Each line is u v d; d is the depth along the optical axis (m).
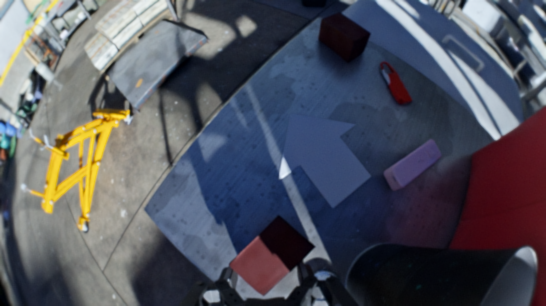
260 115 0.295
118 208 1.054
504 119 0.337
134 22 1.392
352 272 0.205
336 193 0.254
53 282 0.696
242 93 0.310
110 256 0.930
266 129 0.288
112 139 1.238
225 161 0.272
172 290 0.889
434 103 0.304
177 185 0.260
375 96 0.307
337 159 0.270
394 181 0.240
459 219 0.231
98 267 0.879
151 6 1.441
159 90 1.375
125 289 0.850
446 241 0.221
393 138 0.281
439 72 0.378
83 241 0.936
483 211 0.180
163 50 1.429
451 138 0.280
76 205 1.036
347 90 0.310
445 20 0.473
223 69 1.416
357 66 0.329
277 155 0.274
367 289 0.150
